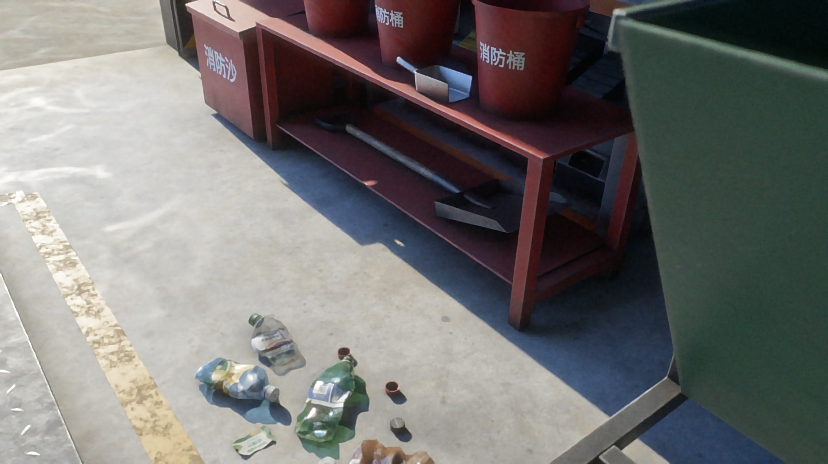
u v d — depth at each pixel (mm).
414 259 1906
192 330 1616
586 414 1420
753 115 523
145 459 1288
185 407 1405
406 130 2485
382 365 1530
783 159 534
